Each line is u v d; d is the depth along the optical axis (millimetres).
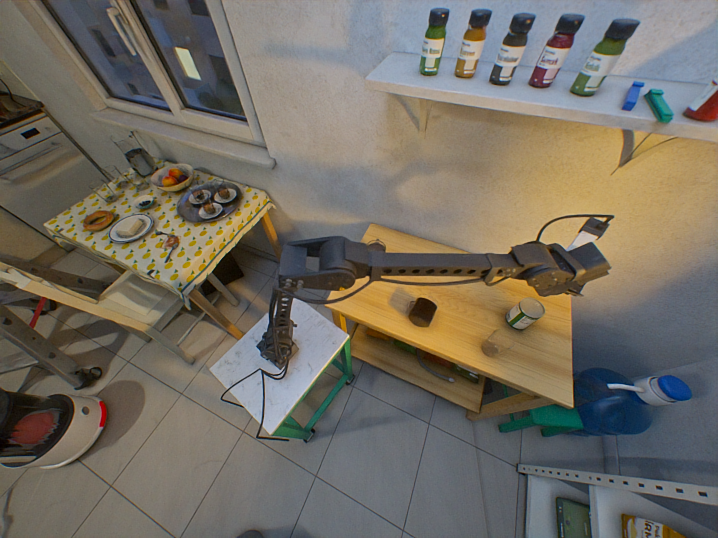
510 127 707
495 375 808
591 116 476
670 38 496
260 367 847
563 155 705
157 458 1323
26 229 1827
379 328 914
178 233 1193
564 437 1333
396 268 462
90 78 1380
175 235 1186
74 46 1291
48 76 1434
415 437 1346
